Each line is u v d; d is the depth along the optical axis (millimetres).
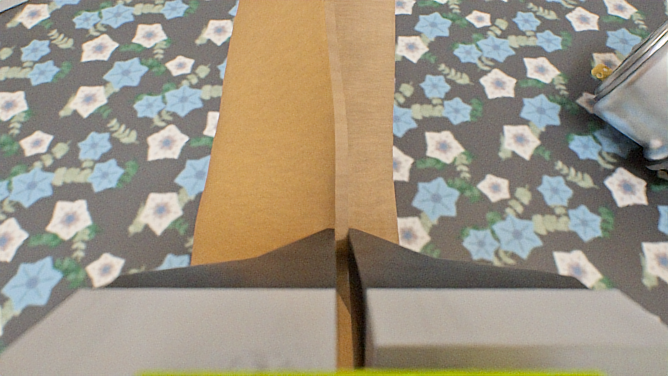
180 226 192
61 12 257
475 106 228
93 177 204
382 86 219
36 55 240
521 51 249
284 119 125
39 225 191
